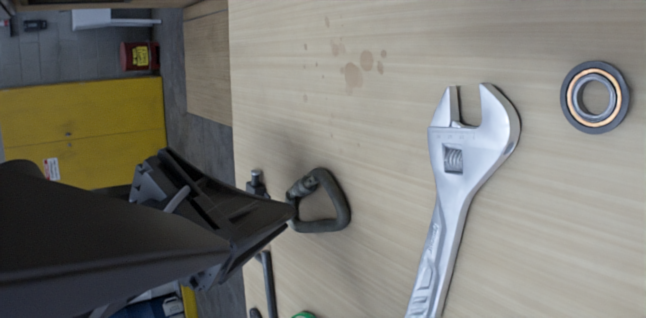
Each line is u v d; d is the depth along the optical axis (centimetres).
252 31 47.0
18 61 377.9
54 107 369.4
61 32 398.7
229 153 296.5
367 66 32.1
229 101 180.1
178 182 31.1
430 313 28.7
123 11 433.1
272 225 33.3
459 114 25.7
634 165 17.6
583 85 18.8
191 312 445.6
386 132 31.4
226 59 177.4
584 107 19.1
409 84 28.8
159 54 431.0
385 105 31.1
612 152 18.4
